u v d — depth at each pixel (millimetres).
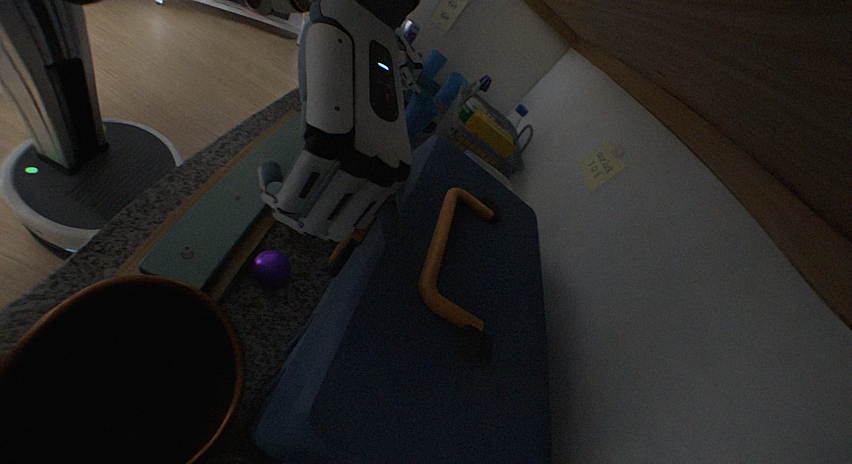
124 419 177
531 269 330
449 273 246
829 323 156
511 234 347
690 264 278
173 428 197
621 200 411
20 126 800
